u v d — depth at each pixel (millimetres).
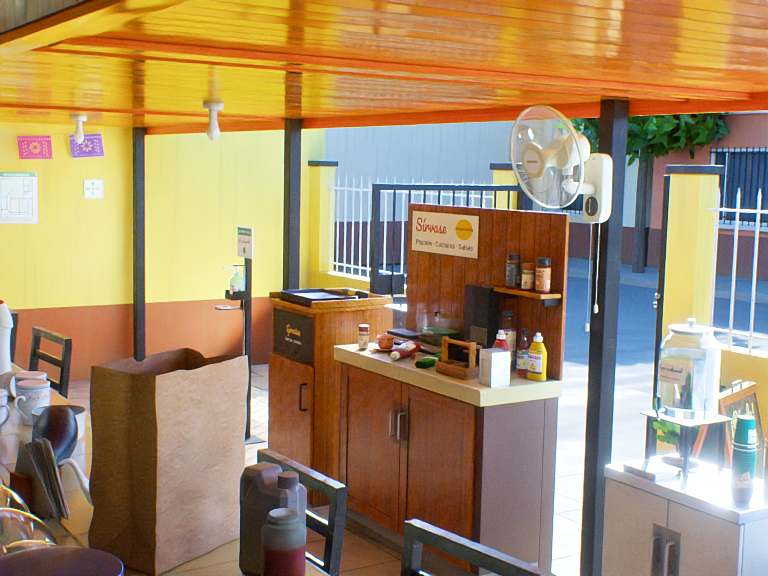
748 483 3443
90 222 8654
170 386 1834
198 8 1965
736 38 2228
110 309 8822
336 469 5675
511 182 7279
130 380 1870
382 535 5103
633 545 3763
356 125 5904
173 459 1858
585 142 4039
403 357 4989
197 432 1903
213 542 1982
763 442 5118
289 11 1975
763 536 3435
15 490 2106
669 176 6135
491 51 2562
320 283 9610
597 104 4316
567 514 5607
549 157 3973
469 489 4458
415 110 5214
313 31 2259
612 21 2014
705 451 4974
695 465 3809
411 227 5487
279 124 6686
